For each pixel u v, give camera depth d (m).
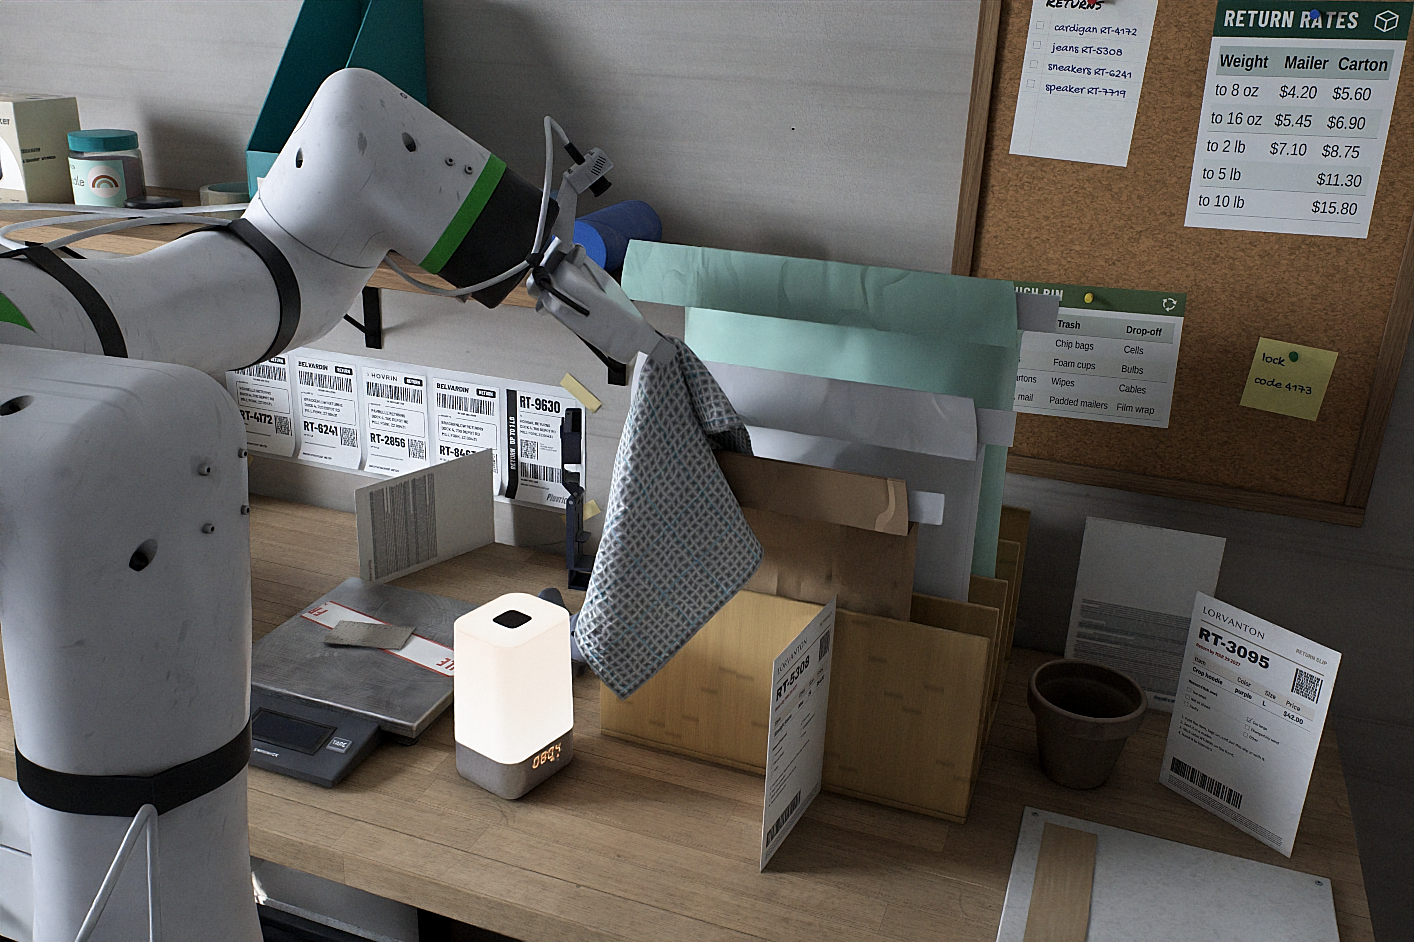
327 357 1.746
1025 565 1.483
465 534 1.684
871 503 1.047
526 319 1.613
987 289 1.018
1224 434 1.343
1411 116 1.185
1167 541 1.315
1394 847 1.437
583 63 1.471
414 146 0.901
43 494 0.502
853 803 1.206
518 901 1.063
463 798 1.193
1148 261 1.312
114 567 0.511
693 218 1.486
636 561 1.051
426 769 1.234
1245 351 1.307
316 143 0.894
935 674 1.138
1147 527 1.317
